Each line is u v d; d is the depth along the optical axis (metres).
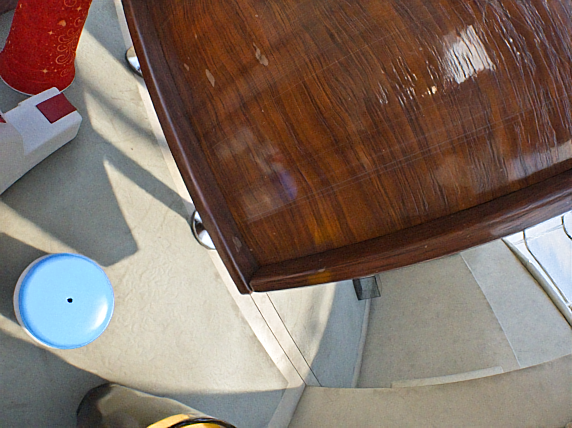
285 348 0.304
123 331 0.143
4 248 0.088
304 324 0.367
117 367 0.126
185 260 0.223
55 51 0.106
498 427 0.112
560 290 0.603
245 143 0.135
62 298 0.055
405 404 0.203
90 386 0.102
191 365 0.179
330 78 0.103
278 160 0.129
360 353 0.548
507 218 0.070
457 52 0.074
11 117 0.089
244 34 0.113
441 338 0.472
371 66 0.093
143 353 0.148
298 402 0.277
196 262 0.234
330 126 0.111
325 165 0.118
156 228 0.206
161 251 0.202
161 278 0.192
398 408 0.203
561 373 0.108
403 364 0.463
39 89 0.120
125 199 0.186
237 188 0.147
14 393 0.059
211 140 0.145
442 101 0.084
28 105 0.098
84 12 0.101
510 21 0.056
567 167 0.062
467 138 0.084
